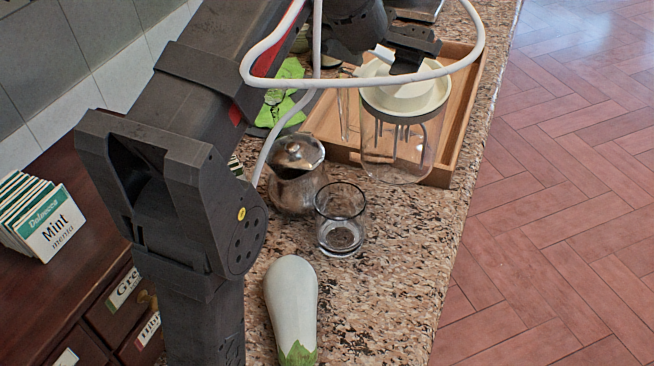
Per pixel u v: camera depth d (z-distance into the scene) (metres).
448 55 1.096
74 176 0.579
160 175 0.296
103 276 0.478
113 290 0.494
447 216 0.783
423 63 0.612
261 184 0.845
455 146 0.829
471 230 1.910
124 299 0.515
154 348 0.598
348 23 0.457
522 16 3.135
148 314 0.567
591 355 1.542
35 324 0.442
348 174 0.857
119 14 0.864
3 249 0.504
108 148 0.287
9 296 0.464
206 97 0.264
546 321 1.628
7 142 0.724
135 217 0.296
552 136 2.294
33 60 0.729
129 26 0.894
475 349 1.566
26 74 0.724
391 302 0.675
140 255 0.315
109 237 0.512
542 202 2.003
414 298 0.679
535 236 1.881
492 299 1.692
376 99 0.616
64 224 0.501
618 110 2.420
